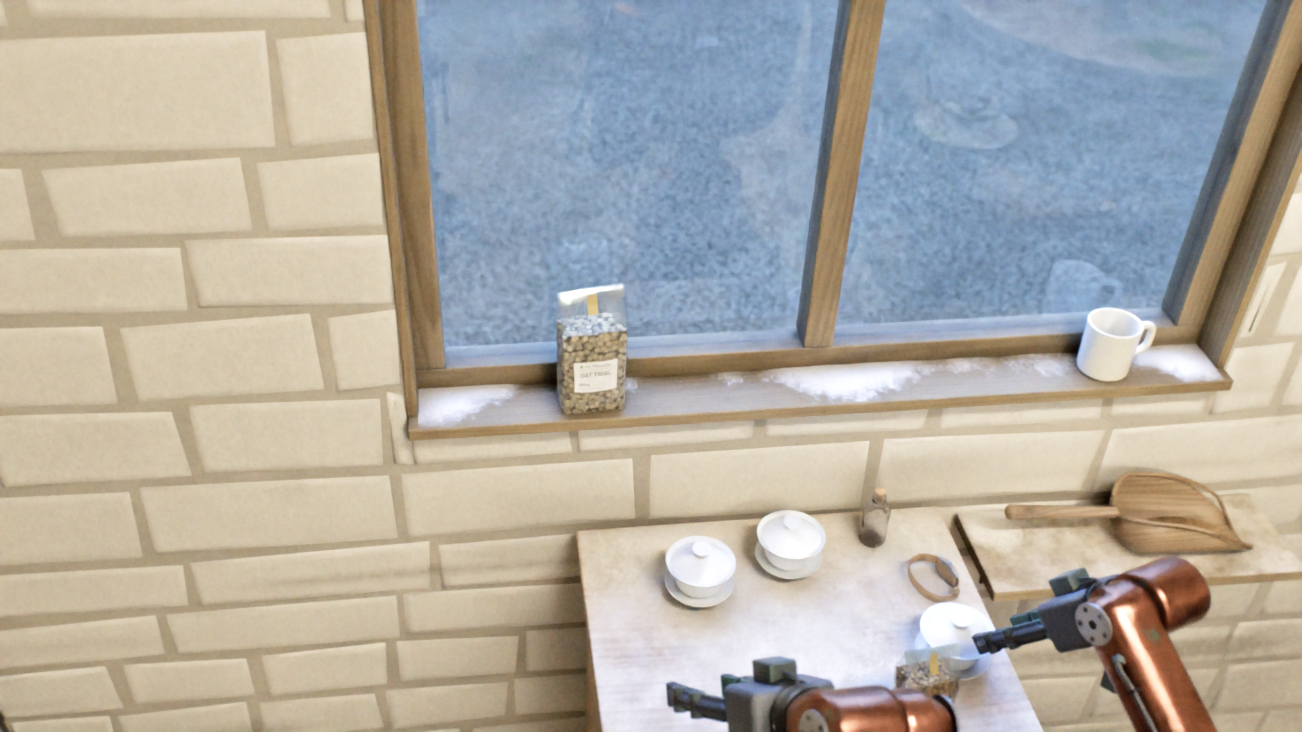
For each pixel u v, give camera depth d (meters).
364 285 1.651
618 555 1.906
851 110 1.649
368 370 1.736
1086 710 2.404
